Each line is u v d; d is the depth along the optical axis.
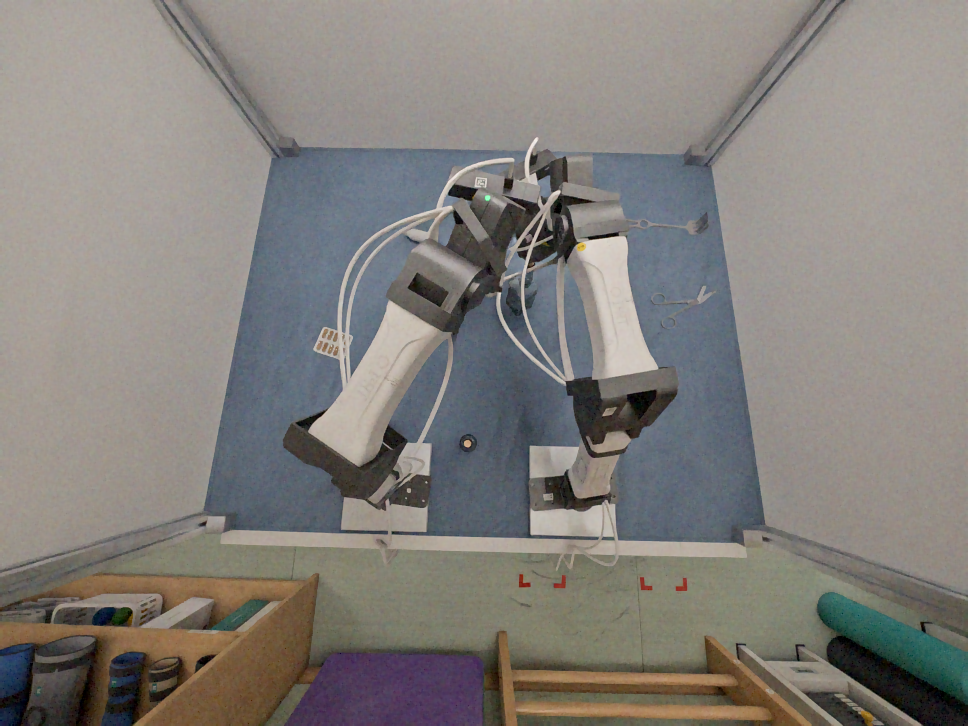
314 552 1.428
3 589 0.414
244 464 0.777
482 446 0.785
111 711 0.903
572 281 0.877
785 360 0.707
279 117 0.880
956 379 0.446
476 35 0.687
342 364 0.444
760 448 0.765
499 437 0.790
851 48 0.585
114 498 0.569
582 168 0.440
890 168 0.526
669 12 0.640
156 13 0.618
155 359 0.636
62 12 0.480
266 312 0.859
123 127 0.568
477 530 0.745
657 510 0.754
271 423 0.797
